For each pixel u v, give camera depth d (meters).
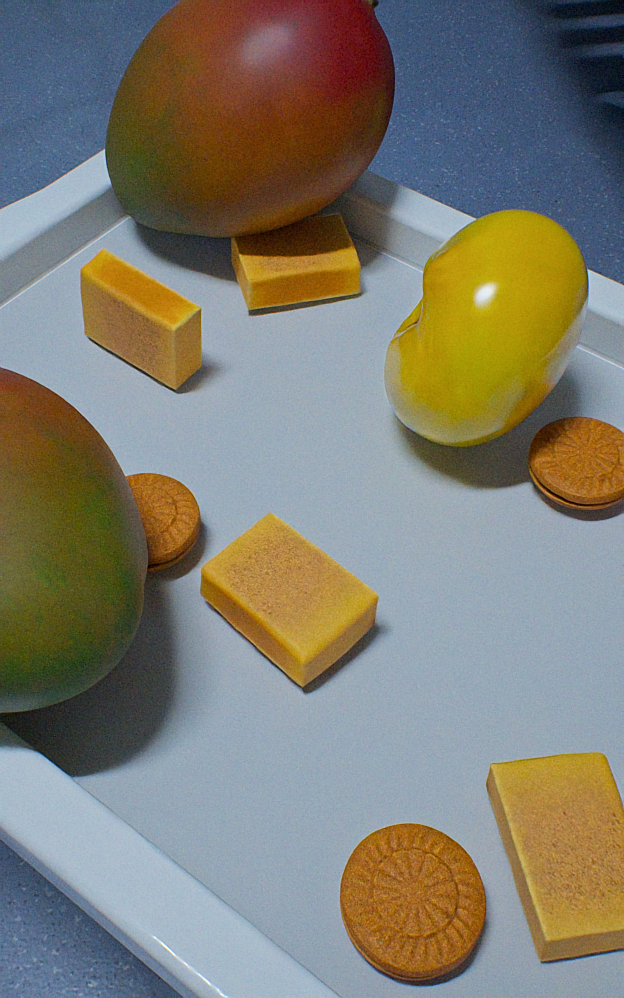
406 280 0.529
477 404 0.408
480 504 0.450
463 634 0.410
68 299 0.516
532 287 0.395
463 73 1.037
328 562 0.399
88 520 0.327
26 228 0.509
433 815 0.363
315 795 0.365
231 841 0.353
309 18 0.450
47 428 0.342
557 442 0.446
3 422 0.336
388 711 0.388
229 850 0.350
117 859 0.323
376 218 0.532
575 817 0.340
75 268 0.528
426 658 0.403
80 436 0.353
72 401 0.480
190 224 0.499
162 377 0.482
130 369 0.494
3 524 0.312
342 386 0.490
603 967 0.332
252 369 0.496
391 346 0.440
